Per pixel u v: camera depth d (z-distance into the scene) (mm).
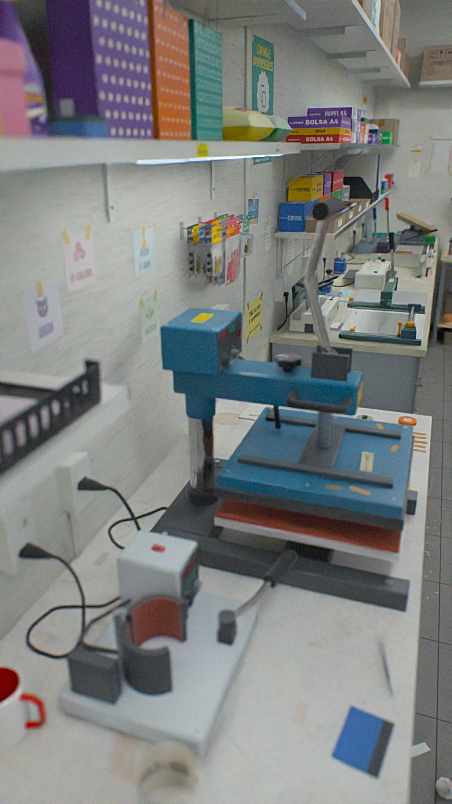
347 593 1180
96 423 842
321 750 892
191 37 1206
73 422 800
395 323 2811
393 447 1299
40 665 1046
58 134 860
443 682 2021
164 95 1108
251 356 2497
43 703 892
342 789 837
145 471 1625
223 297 2063
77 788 844
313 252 1136
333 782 847
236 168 2025
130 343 1449
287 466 1209
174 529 1342
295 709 957
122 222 1340
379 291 3398
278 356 1250
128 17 960
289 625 1126
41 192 1056
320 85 3116
